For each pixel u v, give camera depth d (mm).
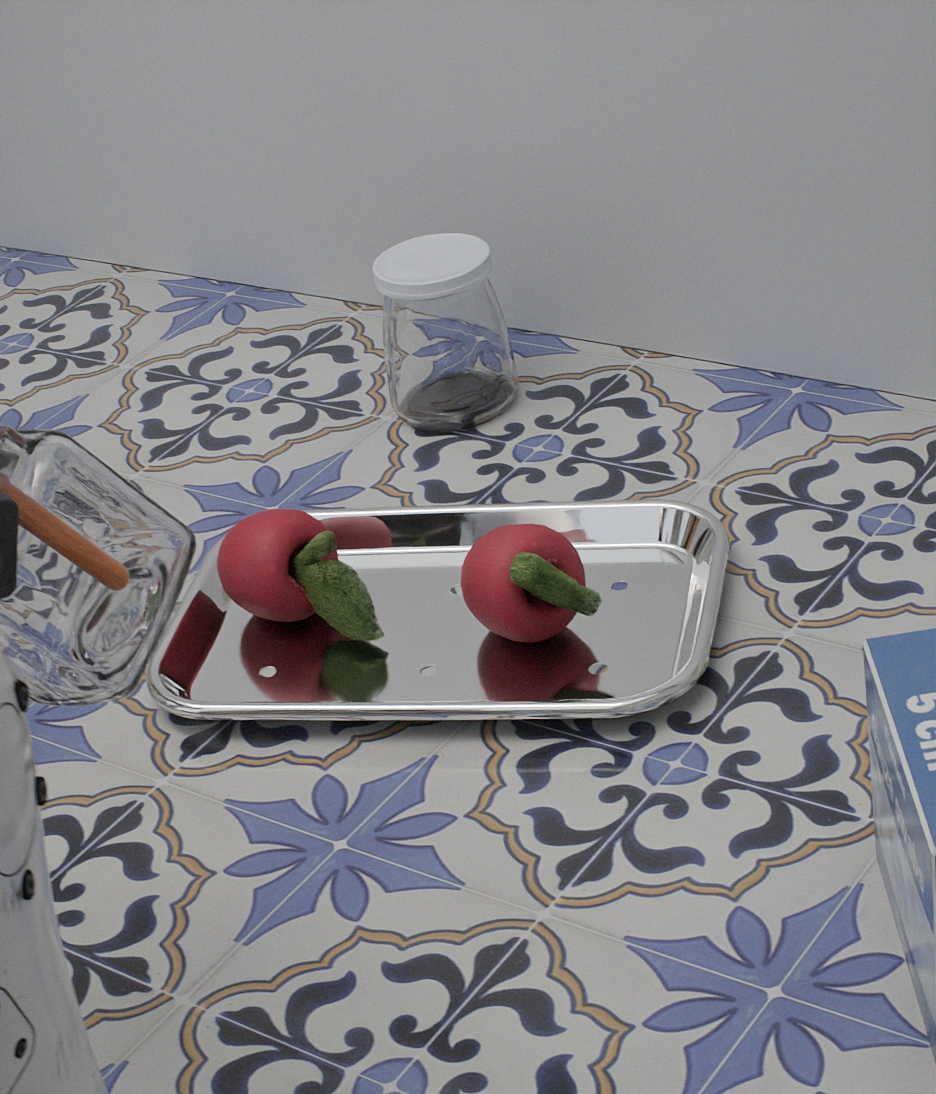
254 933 822
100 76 1318
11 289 1399
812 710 884
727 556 967
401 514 1040
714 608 929
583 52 1097
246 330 1283
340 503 1090
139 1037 782
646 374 1155
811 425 1081
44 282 1399
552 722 906
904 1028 725
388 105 1194
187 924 833
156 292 1354
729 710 893
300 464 1132
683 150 1093
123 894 854
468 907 815
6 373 1289
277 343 1261
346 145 1228
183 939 825
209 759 923
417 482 1096
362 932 813
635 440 1097
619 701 881
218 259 1342
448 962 791
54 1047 447
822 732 871
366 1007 778
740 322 1129
